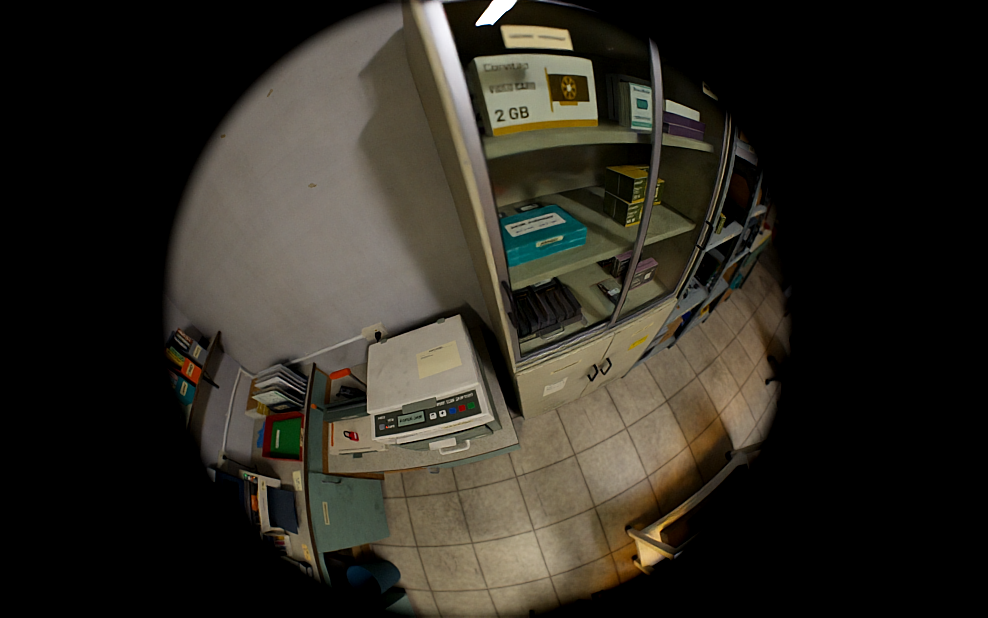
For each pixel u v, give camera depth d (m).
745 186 0.399
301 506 0.511
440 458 0.781
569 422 1.269
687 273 0.588
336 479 0.811
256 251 0.551
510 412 1.417
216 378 0.663
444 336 0.773
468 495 1.089
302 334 0.909
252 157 0.334
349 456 0.826
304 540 0.385
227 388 0.729
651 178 0.296
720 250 0.750
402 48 0.288
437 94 0.181
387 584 0.518
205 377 0.572
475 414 0.593
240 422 0.728
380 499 1.029
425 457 0.792
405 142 0.509
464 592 0.573
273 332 0.838
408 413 0.631
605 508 0.820
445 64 0.150
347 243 0.683
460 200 0.426
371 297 0.882
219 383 0.675
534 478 1.086
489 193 0.294
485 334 1.276
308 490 0.598
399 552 0.815
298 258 0.648
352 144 0.461
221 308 0.614
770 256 1.331
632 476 0.895
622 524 0.701
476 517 0.977
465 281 0.957
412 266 0.833
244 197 0.403
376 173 0.550
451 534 0.910
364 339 1.054
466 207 0.362
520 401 0.970
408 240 0.750
